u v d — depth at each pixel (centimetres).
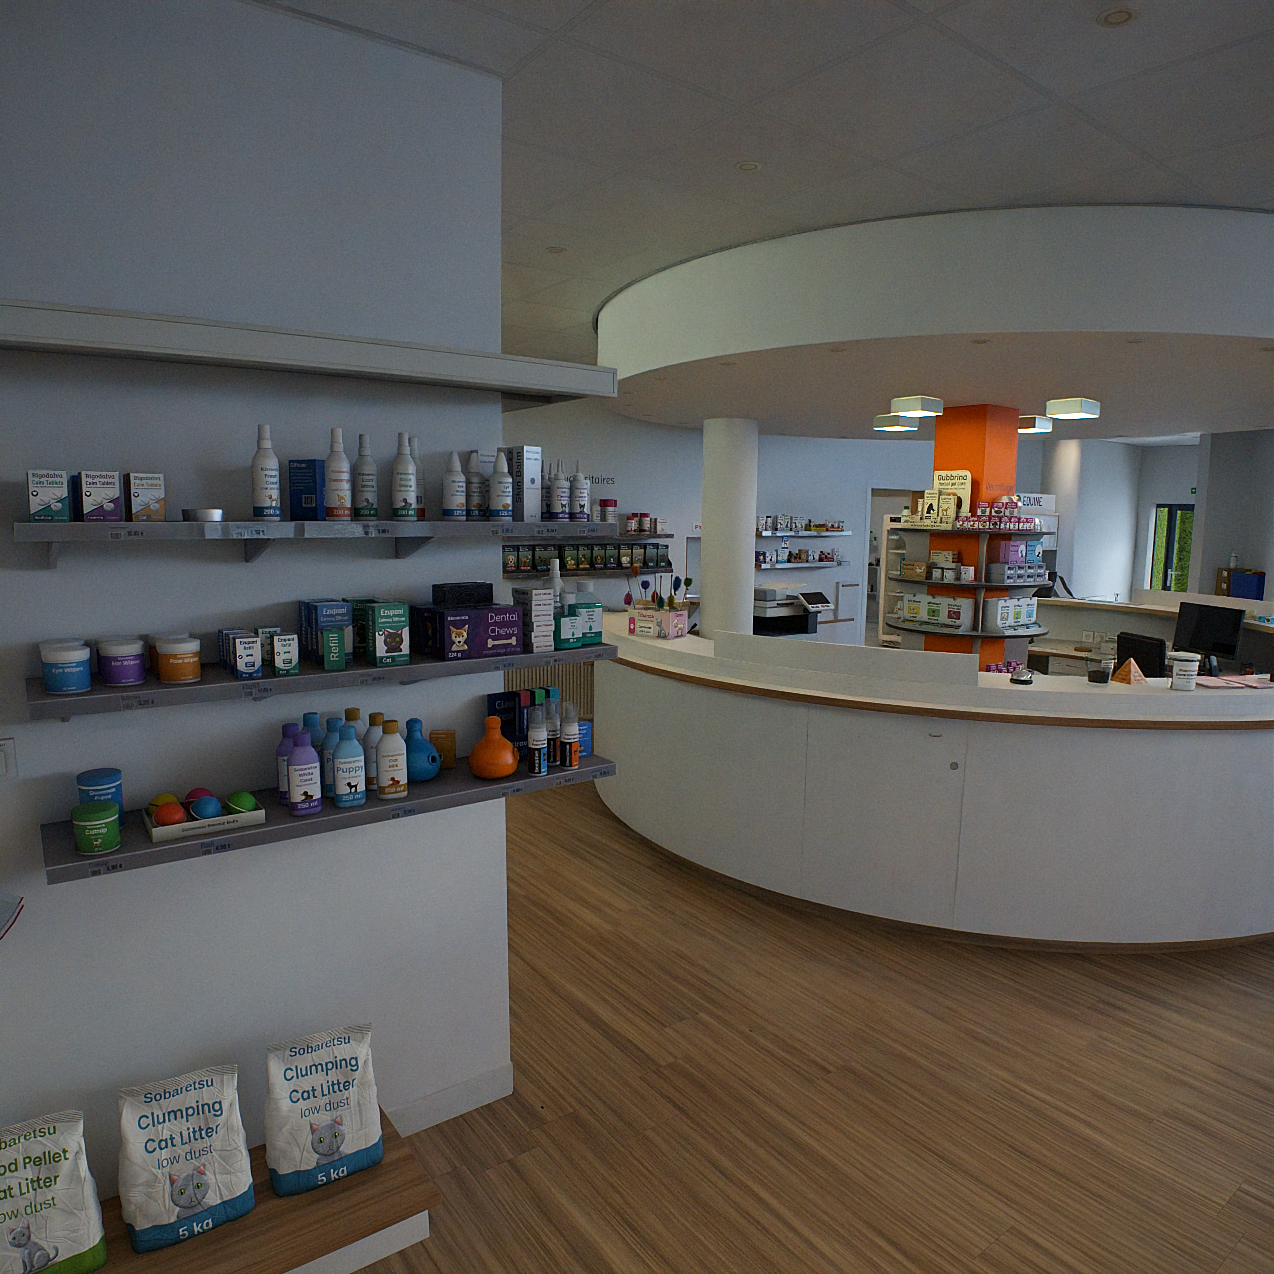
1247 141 241.0
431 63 208.2
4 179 160.5
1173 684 329.3
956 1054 280.8
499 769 214.5
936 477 535.8
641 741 444.9
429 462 221.5
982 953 348.3
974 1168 228.9
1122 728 314.1
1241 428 591.7
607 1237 205.8
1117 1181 222.5
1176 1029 292.4
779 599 666.0
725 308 372.5
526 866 432.4
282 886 211.5
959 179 282.7
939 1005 310.3
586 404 672.5
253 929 208.3
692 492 746.4
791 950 351.0
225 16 179.7
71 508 175.3
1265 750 327.3
